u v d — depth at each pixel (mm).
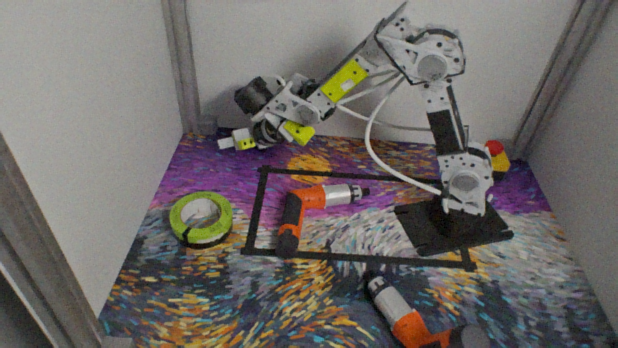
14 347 724
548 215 910
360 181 960
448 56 635
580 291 770
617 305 712
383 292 700
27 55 468
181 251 791
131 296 717
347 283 758
